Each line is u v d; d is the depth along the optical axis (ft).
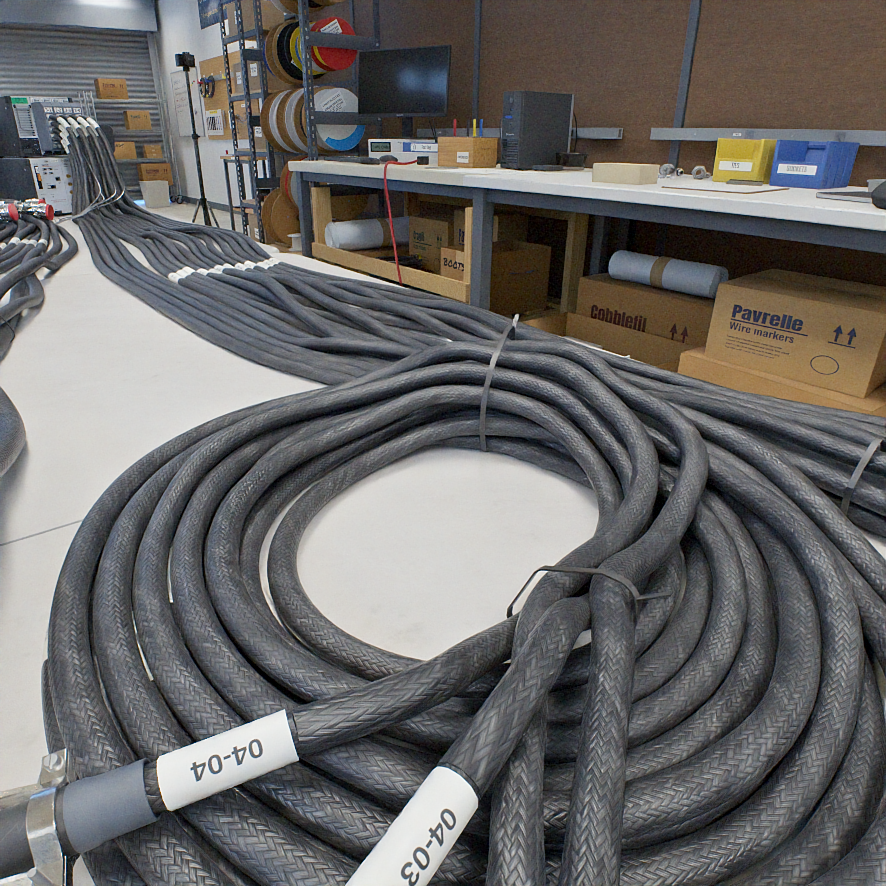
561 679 0.892
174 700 0.800
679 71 7.531
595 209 5.516
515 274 8.285
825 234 4.098
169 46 29.586
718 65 7.146
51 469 1.524
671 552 1.086
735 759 0.705
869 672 0.894
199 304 2.838
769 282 5.256
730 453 1.316
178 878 0.597
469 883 0.630
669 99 7.733
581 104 8.774
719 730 0.805
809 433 1.371
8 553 1.213
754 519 1.177
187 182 32.550
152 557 1.051
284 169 12.466
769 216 4.219
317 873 0.599
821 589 0.954
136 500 1.211
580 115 8.838
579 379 1.448
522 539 1.277
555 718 0.831
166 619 0.921
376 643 1.010
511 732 0.651
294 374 2.122
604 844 0.573
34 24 27.699
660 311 6.831
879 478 1.298
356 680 0.827
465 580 1.157
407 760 0.701
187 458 1.378
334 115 10.885
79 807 0.594
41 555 1.209
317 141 11.420
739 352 5.237
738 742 0.726
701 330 6.500
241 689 0.803
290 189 12.337
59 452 1.607
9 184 6.589
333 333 2.359
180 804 0.627
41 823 0.579
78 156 6.025
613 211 5.373
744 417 1.508
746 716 0.834
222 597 0.965
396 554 1.227
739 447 1.309
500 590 1.132
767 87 6.796
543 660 0.734
